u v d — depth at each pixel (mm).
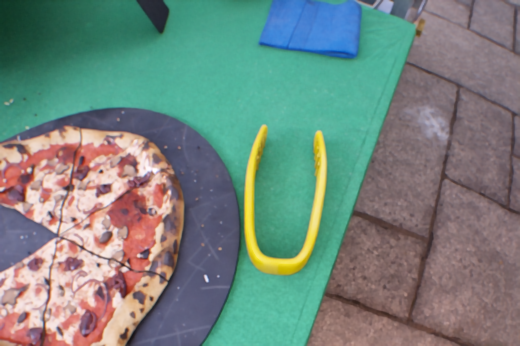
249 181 391
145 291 343
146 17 473
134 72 439
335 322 1169
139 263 362
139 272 363
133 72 439
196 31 480
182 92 442
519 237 1401
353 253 1242
